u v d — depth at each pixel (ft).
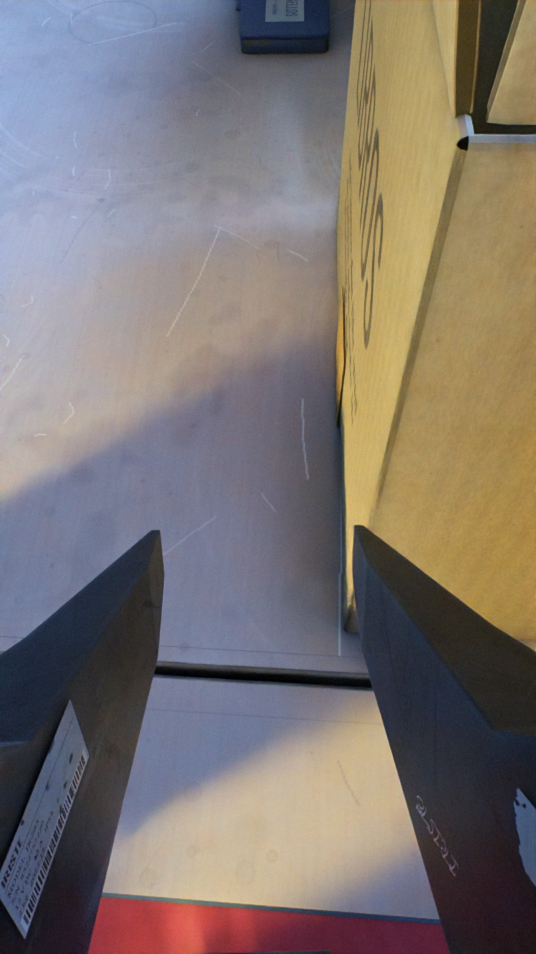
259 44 1.765
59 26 1.891
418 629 0.293
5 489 1.101
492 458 0.582
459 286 0.427
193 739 0.892
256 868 0.813
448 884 0.287
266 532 1.047
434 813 0.296
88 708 0.283
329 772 0.866
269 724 0.899
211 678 0.939
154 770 0.873
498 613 0.867
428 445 0.570
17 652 0.284
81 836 0.282
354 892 0.798
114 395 1.197
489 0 1.048
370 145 0.760
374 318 0.665
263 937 0.777
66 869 0.268
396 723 0.337
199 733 0.895
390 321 0.563
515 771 0.218
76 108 1.675
